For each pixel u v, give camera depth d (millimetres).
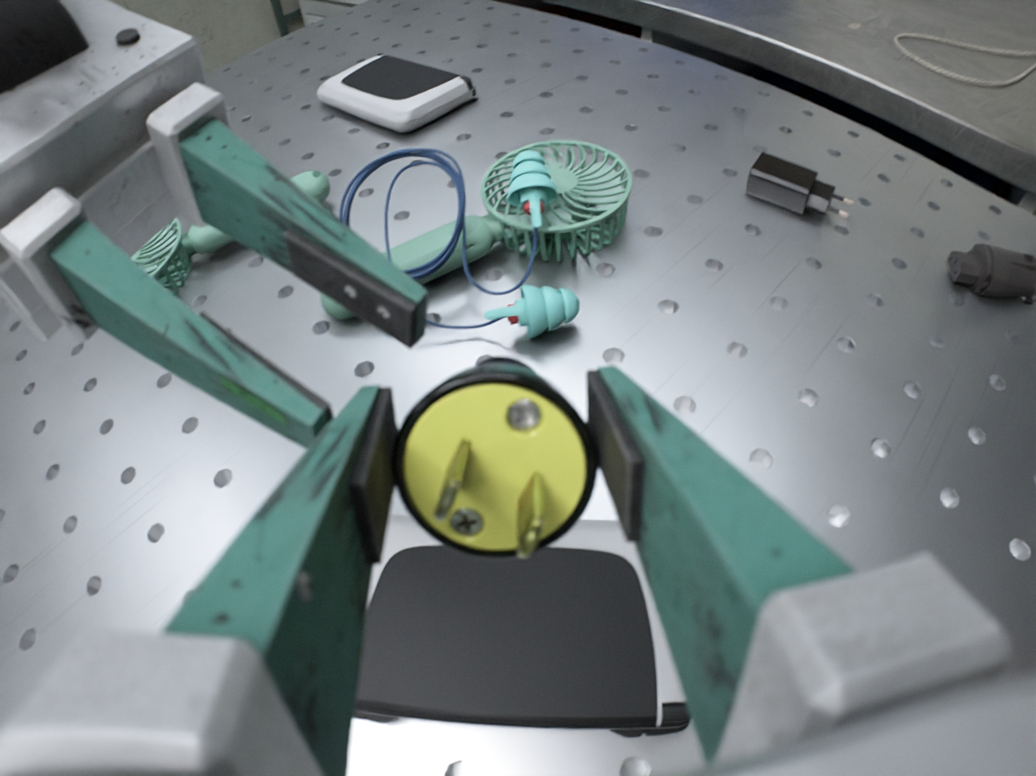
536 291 336
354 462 79
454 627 231
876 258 376
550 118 511
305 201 113
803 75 581
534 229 359
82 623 255
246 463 315
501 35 651
